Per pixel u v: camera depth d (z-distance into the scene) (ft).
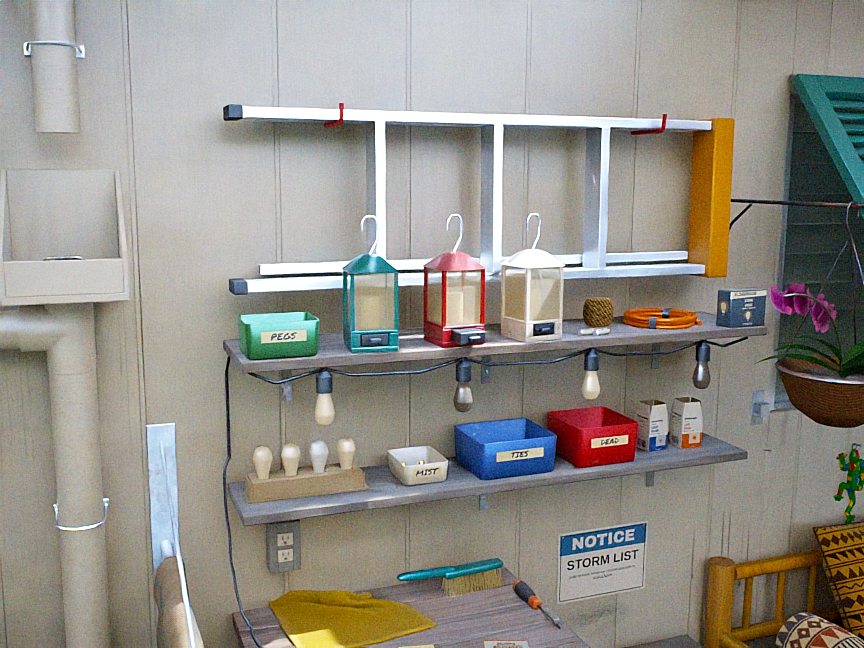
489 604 6.922
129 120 6.033
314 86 6.442
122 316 6.208
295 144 6.456
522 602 6.960
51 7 5.414
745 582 8.476
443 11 6.701
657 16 7.359
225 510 6.548
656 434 7.427
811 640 7.724
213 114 6.221
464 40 6.795
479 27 6.822
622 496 7.969
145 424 6.376
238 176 6.346
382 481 6.689
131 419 6.336
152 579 6.564
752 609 8.733
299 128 6.449
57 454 5.867
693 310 7.938
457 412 7.253
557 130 7.190
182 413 6.459
